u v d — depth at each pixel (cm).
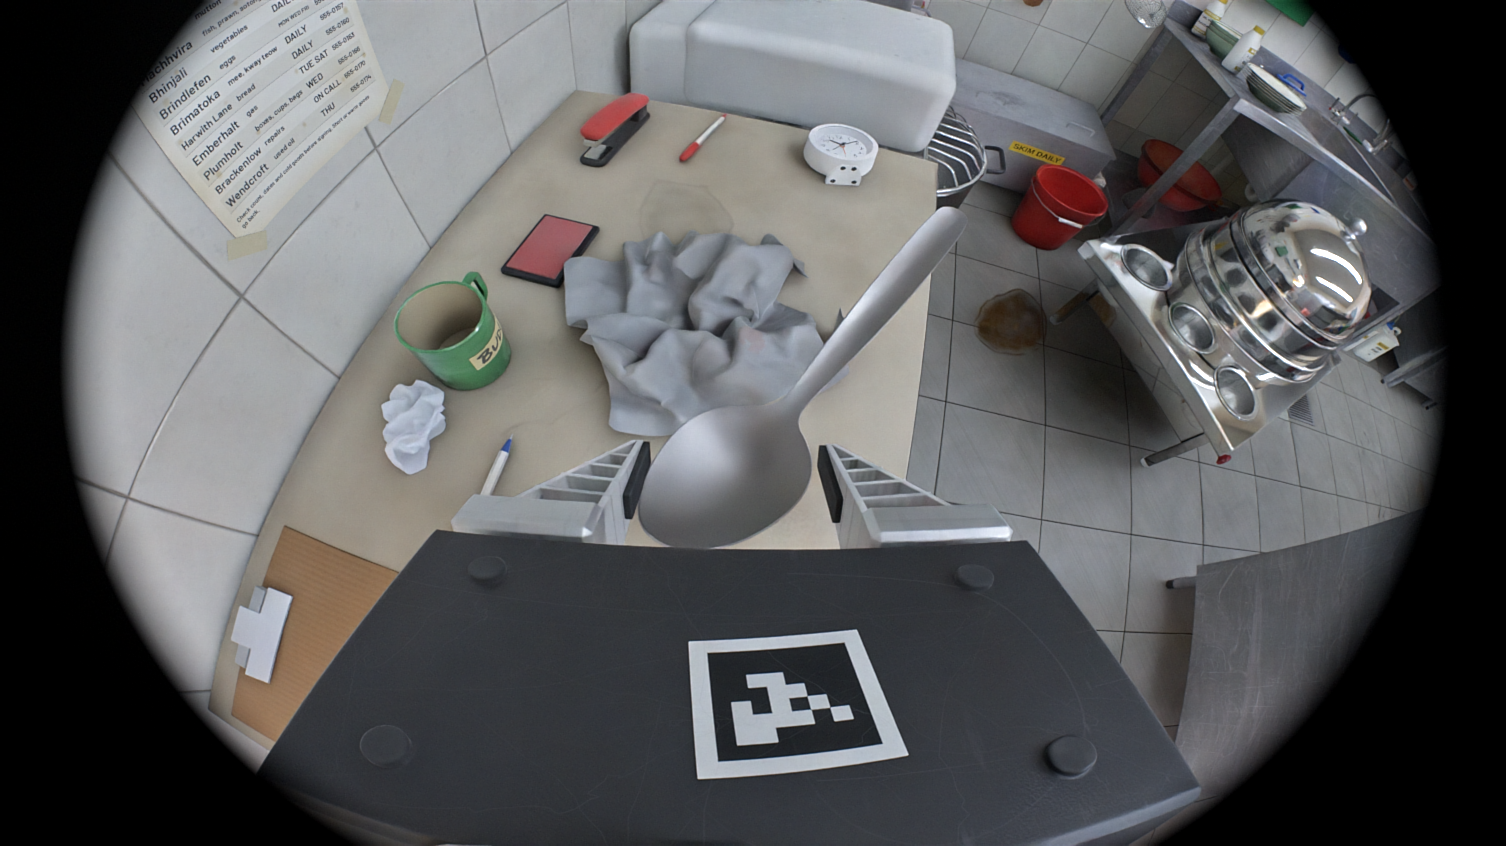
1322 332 86.2
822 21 79.5
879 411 51.5
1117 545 121.1
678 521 14.2
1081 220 154.1
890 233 64.2
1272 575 81.9
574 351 50.9
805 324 49.3
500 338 45.7
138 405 23.5
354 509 40.0
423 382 45.9
